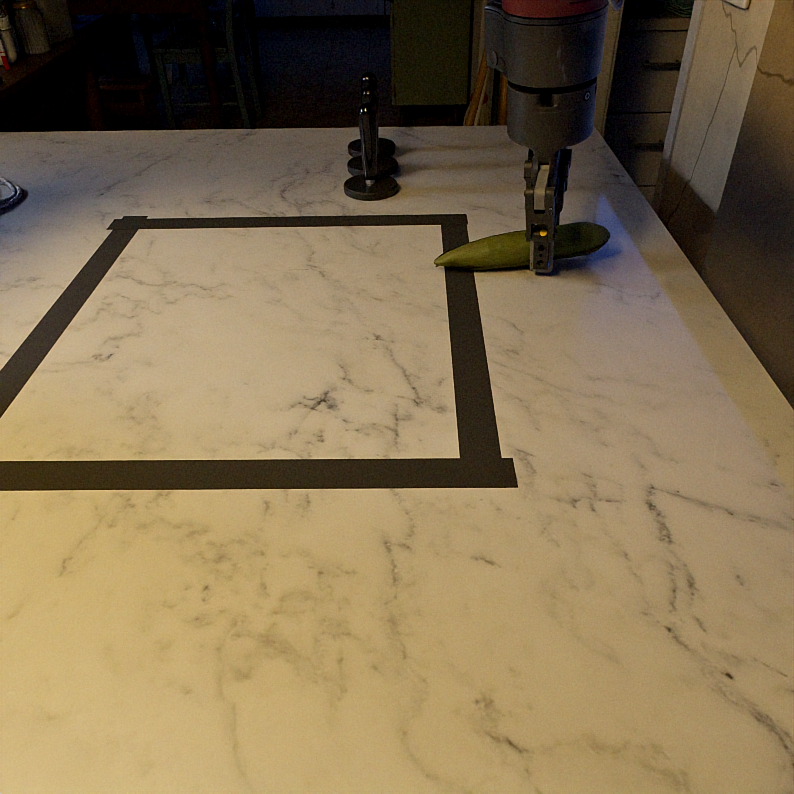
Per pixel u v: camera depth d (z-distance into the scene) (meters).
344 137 1.052
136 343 0.617
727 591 0.404
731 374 0.569
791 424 0.519
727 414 0.529
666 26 2.051
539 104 0.589
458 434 0.515
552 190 0.604
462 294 0.677
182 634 0.387
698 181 0.970
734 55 0.862
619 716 0.347
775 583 0.408
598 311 0.649
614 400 0.545
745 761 0.329
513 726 0.344
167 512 0.459
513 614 0.394
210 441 0.513
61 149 1.027
